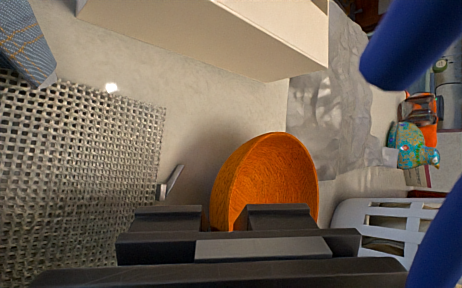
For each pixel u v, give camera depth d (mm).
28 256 123
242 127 243
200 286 63
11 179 117
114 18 144
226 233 81
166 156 185
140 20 146
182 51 188
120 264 78
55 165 128
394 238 298
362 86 457
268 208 99
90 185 147
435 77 1416
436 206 627
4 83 119
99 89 148
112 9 135
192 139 201
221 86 224
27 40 104
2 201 121
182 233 81
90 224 141
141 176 164
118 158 161
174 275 64
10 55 94
